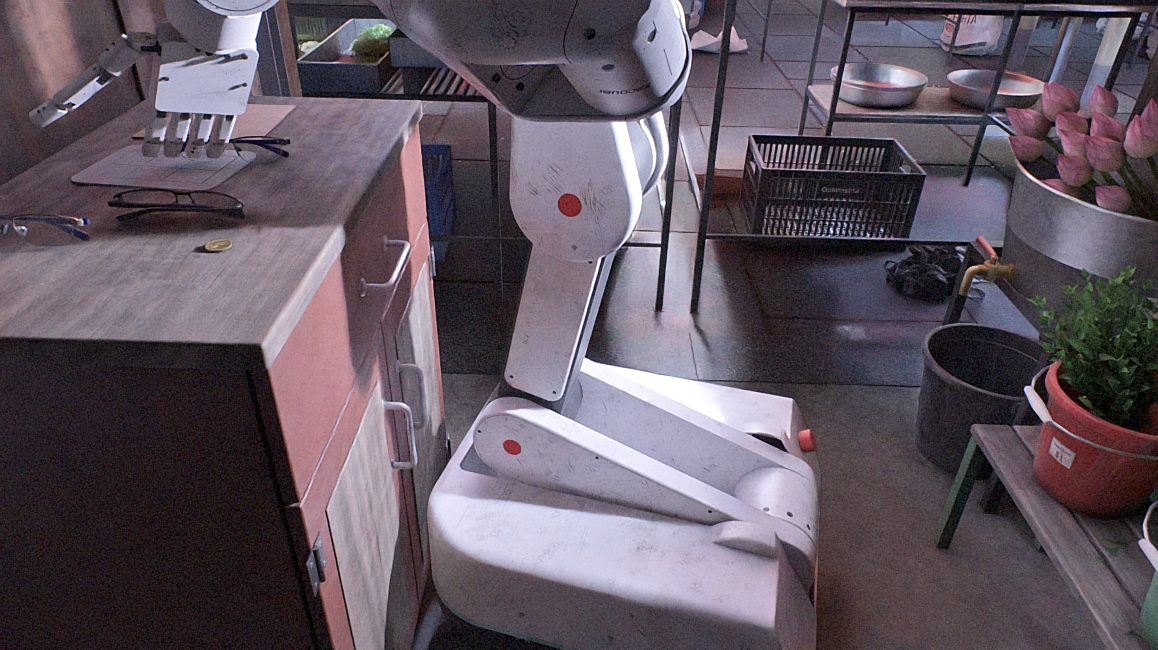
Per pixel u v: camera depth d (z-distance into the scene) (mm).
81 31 1088
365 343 972
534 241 956
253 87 1633
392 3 548
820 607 1464
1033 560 1570
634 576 1048
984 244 1604
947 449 1741
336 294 852
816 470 1393
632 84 519
